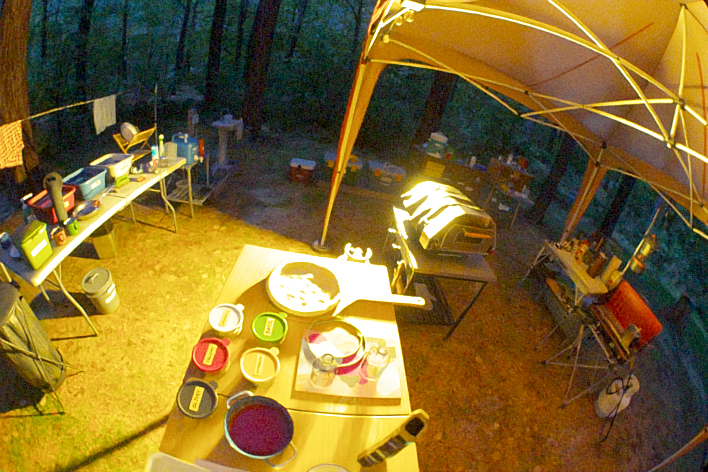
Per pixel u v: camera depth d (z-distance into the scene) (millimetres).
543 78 1417
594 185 2084
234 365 601
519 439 1106
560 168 4256
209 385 484
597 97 1203
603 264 1469
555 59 1113
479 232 1354
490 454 1043
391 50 1647
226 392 529
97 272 1292
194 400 440
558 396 1383
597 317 1268
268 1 3590
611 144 1743
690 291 4412
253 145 5304
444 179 3821
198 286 1823
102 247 1641
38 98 2483
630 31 474
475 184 3847
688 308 1916
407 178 4343
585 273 1609
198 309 1644
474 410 1337
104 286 1229
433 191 1574
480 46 1373
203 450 383
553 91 1518
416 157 4005
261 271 938
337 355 701
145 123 6254
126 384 994
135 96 2260
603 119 1439
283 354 671
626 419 977
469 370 1629
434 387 1486
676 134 641
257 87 4743
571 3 612
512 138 7351
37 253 644
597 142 1882
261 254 1020
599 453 806
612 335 1088
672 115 597
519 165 3654
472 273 1454
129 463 626
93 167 1327
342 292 898
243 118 5116
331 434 498
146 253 1944
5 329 373
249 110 4992
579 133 1869
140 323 1376
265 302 818
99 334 1156
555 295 1793
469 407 1357
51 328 966
